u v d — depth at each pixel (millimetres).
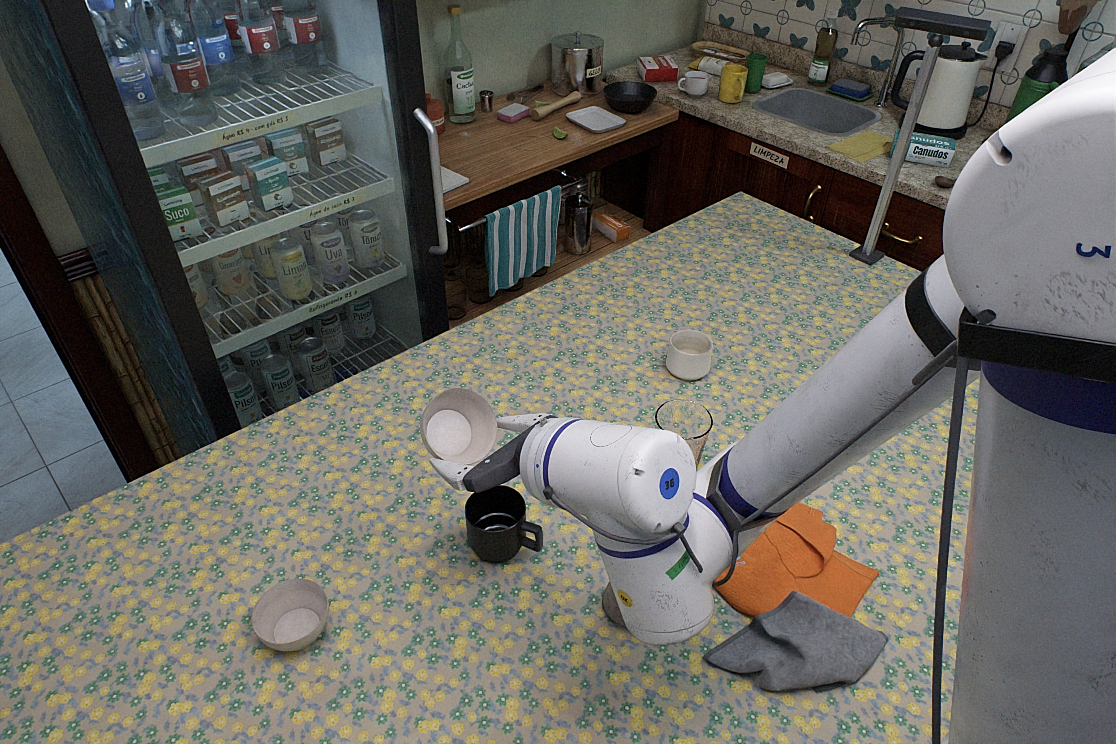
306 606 1064
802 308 1644
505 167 1916
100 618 1054
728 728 946
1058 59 1878
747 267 1769
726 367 1487
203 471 1265
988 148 305
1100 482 347
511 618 1061
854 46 2377
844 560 1130
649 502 697
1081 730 422
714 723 951
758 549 1119
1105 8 1874
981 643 450
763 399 1417
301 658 1012
